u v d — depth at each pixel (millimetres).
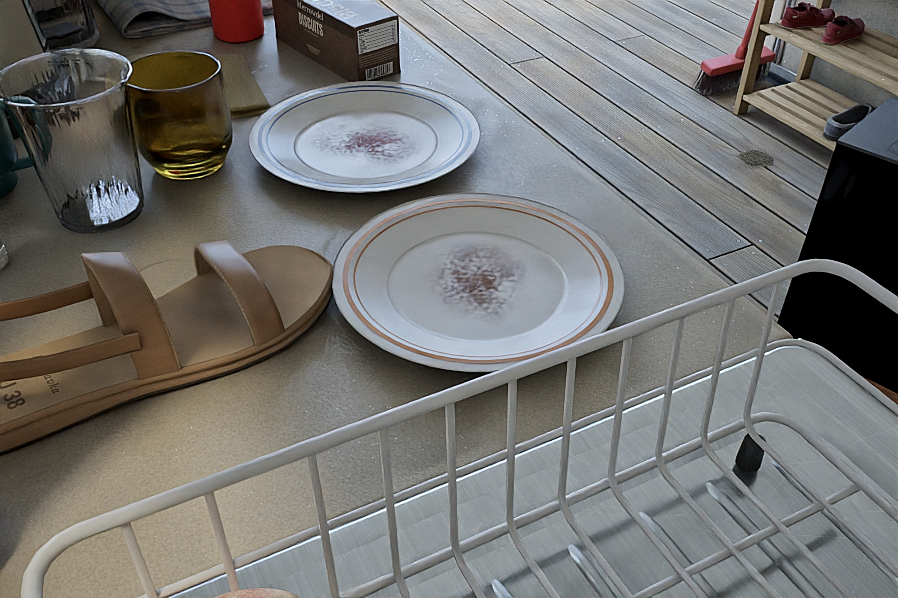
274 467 318
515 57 2981
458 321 561
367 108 795
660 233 650
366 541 431
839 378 522
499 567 427
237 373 528
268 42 929
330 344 549
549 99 2727
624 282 575
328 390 517
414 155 730
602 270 588
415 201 653
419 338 540
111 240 638
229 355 519
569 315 560
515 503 450
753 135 2551
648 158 2441
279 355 541
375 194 690
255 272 530
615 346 550
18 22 741
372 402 510
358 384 521
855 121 2441
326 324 565
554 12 3317
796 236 2141
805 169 2397
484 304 574
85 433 489
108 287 471
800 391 516
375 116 785
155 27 936
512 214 646
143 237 641
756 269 2032
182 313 551
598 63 2947
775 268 2035
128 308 477
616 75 2872
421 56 903
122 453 478
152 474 466
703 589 416
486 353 526
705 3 3401
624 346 383
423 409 339
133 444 483
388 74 861
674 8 3359
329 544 358
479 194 661
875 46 2348
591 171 2382
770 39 2811
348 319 544
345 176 702
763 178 2358
